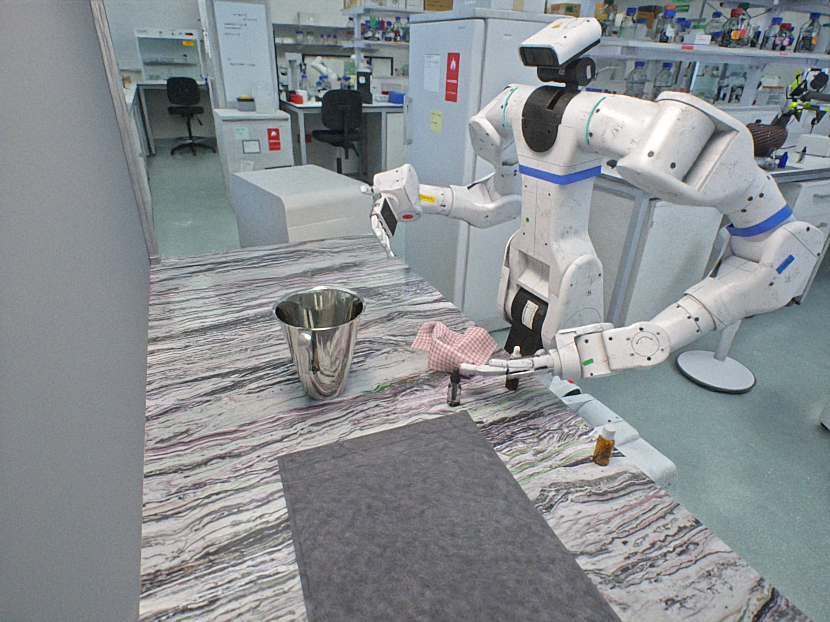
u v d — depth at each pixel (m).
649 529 0.723
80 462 0.477
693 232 2.266
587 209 1.019
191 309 1.279
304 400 0.963
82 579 0.421
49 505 0.381
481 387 1.021
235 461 0.814
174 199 4.775
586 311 1.079
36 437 0.381
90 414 0.544
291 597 0.615
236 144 4.201
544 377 1.200
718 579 0.655
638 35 2.739
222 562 0.653
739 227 0.837
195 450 0.833
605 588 0.639
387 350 1.135
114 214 0.989
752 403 2.186
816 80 2.236
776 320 2.917
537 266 1.128
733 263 0.879
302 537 0.687
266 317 1.255
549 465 0.831
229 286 1.411
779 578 1.436
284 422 0.904
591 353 0.898
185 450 0.832
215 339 1.152
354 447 0.847
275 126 4.278
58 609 0.360
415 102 2.418
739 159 0.758
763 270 0.805
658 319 0.880
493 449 0.854
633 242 2.116
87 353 0.580
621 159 0.814
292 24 7.009
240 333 1.180
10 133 0.453
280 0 7.137
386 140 4.873
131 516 0.645
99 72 1.163
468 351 1.110
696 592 0.638
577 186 0.973
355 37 5.034
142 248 1.386
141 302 1.149
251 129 4.203
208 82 4.458
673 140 0.760
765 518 1.628
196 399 0.954
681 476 1.783
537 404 0.977
